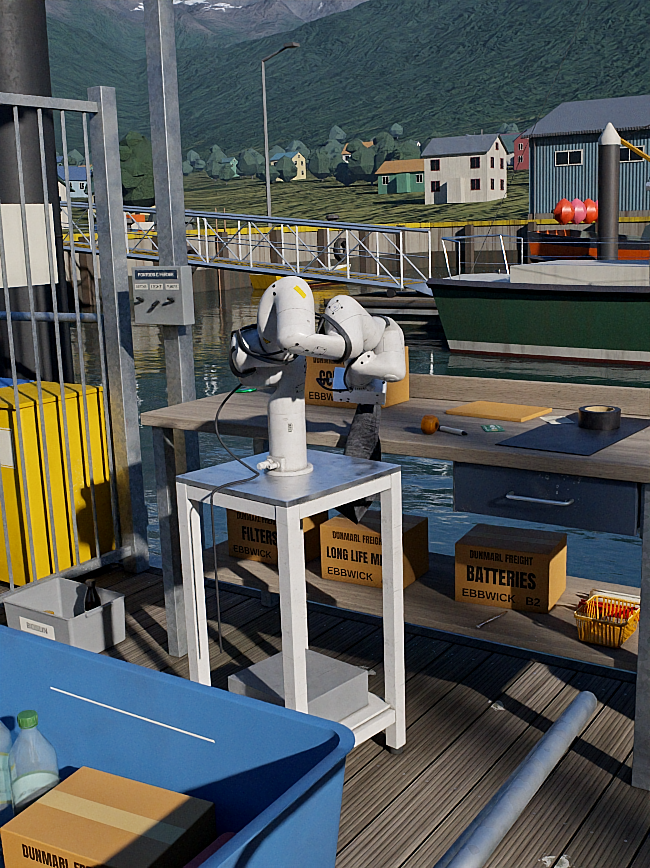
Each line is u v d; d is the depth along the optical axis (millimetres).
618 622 2668
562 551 2851
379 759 2626
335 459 2585
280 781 1564
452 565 3170
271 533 3216
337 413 3030
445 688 3020
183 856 1520
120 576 4119
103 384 3939
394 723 2623
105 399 3951
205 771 1649
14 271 3547
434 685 3043
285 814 1325
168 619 3297
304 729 1526
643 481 2256
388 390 3100
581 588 2928
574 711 1102
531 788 964
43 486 3849
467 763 2589
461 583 2847
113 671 1742
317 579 3087
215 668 3221
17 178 4670
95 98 3760
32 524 3822
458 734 2743
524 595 2764
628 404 2850
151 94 3570
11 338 3536
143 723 1716
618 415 2650
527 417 2821
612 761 2566
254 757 1587
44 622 3309
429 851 2222
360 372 2387
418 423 2834
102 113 3755
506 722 2797
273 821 1300
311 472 2456
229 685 2596
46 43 4723
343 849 2246
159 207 3652
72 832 1522
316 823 1411
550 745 1032
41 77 4684
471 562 2819
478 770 2553
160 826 1534
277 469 2437
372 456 2650
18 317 4348
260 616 3654
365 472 2437
